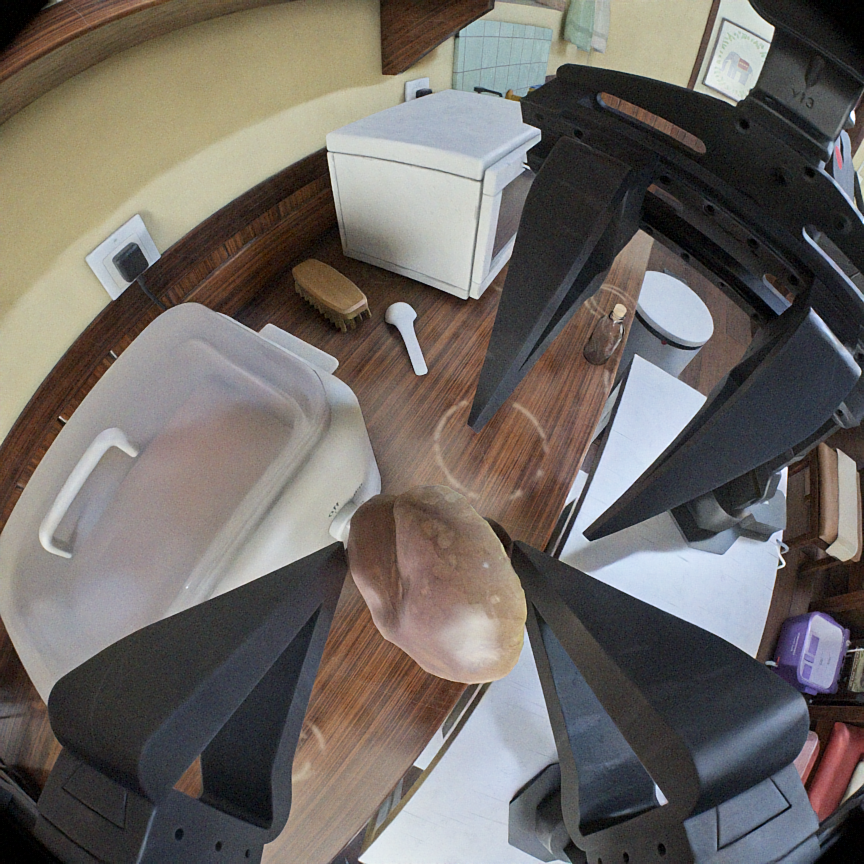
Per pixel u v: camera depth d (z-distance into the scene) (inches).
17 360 9.16
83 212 9.21
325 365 12.99
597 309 21.87
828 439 57.49
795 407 2.10
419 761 30.74
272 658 2.15
